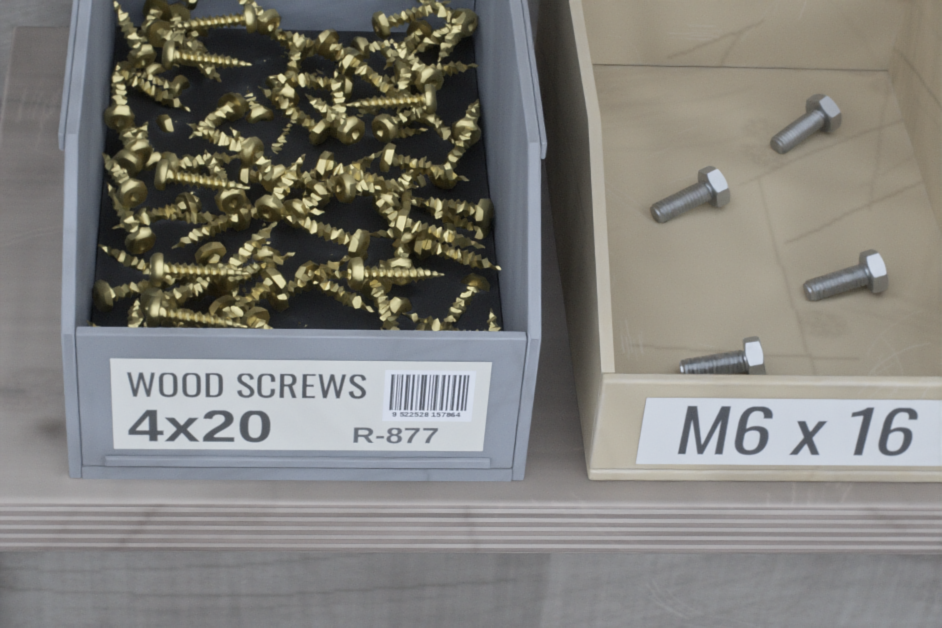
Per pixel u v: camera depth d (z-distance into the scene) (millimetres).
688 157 651
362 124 608
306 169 619
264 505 551
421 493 555
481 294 587
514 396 541
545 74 652
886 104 676
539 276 532
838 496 564
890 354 596
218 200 583
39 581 874
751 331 599
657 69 681
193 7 649
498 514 557
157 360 527
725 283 613
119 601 884
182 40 632
